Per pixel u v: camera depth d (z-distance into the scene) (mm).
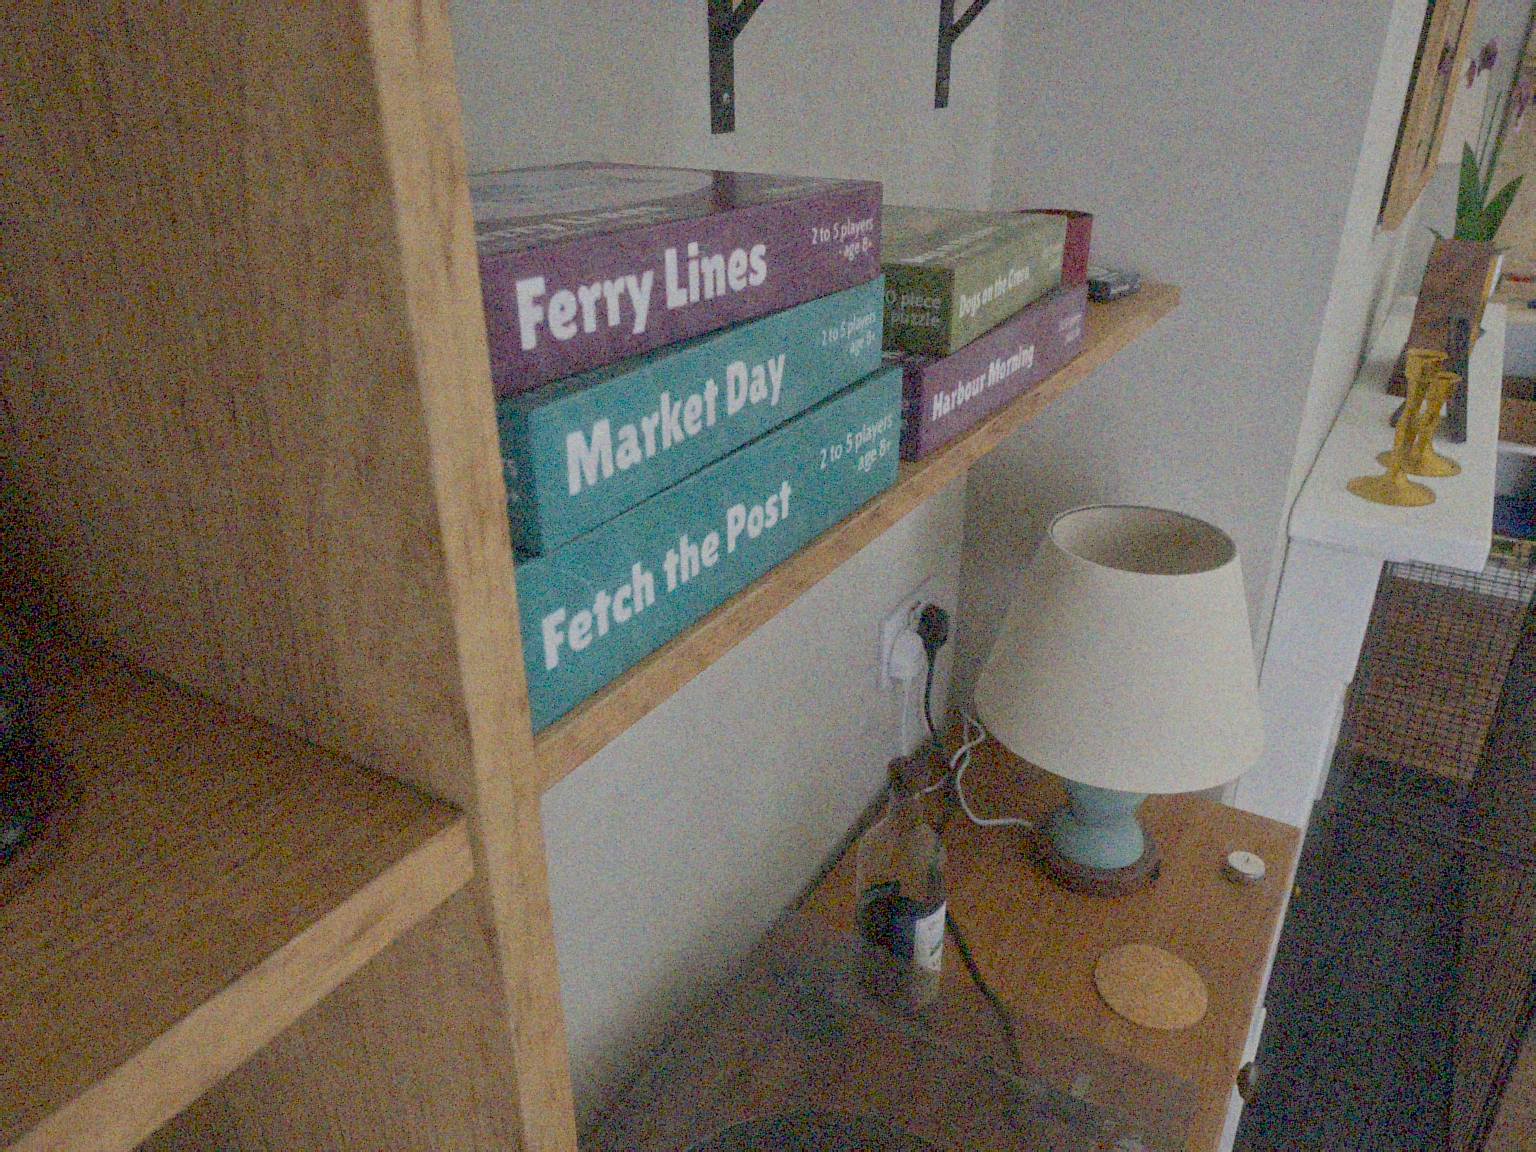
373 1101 337
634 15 657
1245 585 1206
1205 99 1055
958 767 1345
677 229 403
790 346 481
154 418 259
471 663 234
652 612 428
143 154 224
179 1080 199
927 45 991
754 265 447
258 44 195
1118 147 1111
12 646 320
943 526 1303
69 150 237
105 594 306
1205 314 1125
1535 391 3499
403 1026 308
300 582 252
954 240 704
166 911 222
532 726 380
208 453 252
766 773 1039
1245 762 1016
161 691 297
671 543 428
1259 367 1117
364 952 231
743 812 1016
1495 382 1677
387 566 232
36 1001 202
